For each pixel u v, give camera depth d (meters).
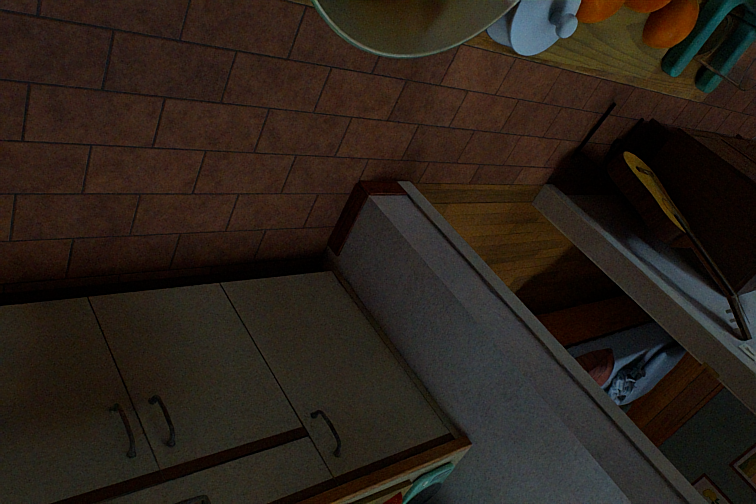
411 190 2.290
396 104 2.021
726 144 3.182
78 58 1.364
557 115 2.603
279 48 1.630
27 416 1.382
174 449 1.472
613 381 4.387
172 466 1.435
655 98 2.981
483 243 3.024
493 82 2.218
